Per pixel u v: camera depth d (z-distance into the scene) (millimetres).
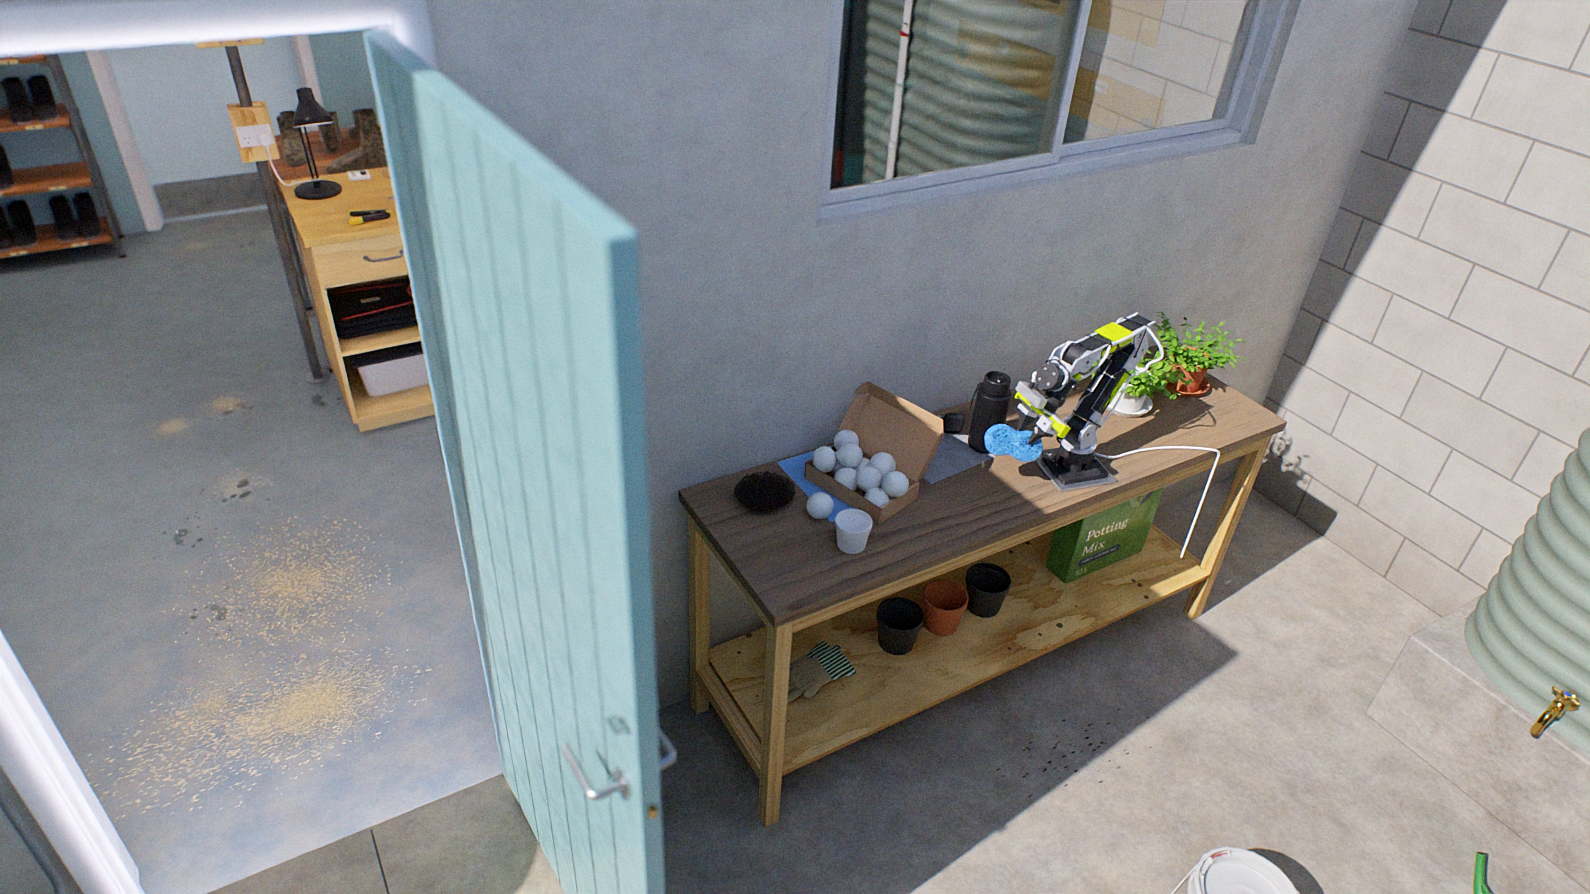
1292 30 2932
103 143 5244
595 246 1118
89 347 4569
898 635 2962
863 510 2581
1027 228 2800
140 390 4317
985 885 2683
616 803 1818
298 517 3715
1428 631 3048
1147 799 2930
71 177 5060
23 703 2073
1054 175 2794
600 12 1890
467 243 1548
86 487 3784
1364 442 3712
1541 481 3217
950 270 2732
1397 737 3157
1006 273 2854
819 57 2180
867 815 2835
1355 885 2744
